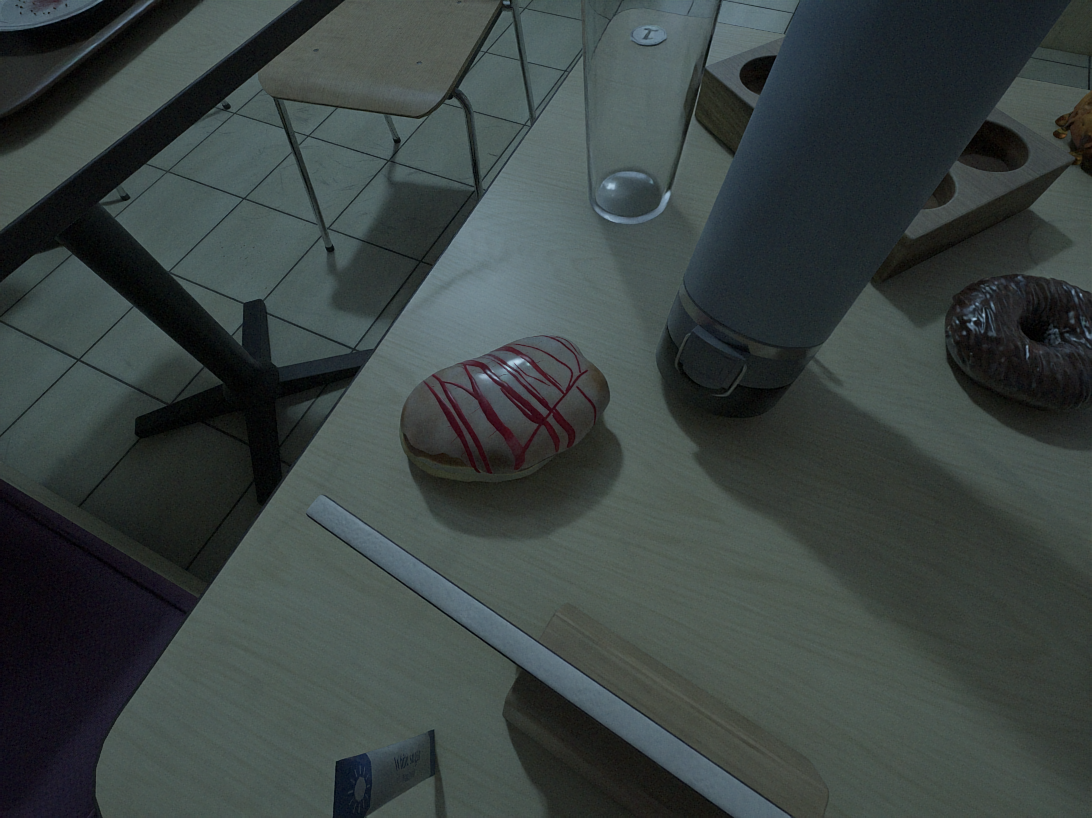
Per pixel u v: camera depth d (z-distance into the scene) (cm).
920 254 33.2
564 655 21.7
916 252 32.5
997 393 29.1
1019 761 22.2
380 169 153.5
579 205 38.7
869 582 25.7
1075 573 25.5
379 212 145.1
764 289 23.1
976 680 23.6
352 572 27.0
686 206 38.2
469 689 24.3
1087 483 27.5
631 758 20.0
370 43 103.2
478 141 157.5
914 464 28.4
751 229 22.3
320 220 131.5
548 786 22.5
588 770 20.8
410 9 108.5
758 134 21.2
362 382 32.4
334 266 136.5
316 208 128.9
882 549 26.4
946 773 22.1
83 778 48.2
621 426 30.2
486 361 27.7
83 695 51.0
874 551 26.4
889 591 25.5
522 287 35.3
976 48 16.2
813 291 22.5
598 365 32.2
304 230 143.1
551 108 44.2
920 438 29.1
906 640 24.5
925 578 25.7
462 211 143.9
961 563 26.0
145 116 46.1
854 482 28.1
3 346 128.9
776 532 27.1
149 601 55.7
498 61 176.4
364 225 143.0
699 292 25.6
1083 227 35.7
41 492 93.3
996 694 23.3
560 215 38.3
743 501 27.9
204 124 167.1
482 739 23.4
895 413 29.9
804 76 18.9
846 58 17.6
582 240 37.1
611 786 20.4
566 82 45.8
